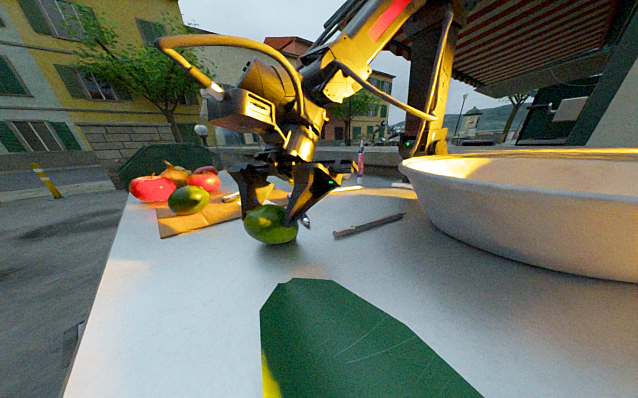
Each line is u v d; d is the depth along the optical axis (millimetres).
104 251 1556
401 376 88
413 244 212
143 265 194
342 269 176
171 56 124
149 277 176
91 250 1580
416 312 130
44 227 2095
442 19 274
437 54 257
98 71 8733
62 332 879
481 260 181
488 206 149
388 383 88
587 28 2367
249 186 232
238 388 94
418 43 313
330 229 255
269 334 103
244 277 171
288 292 142
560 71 1761
